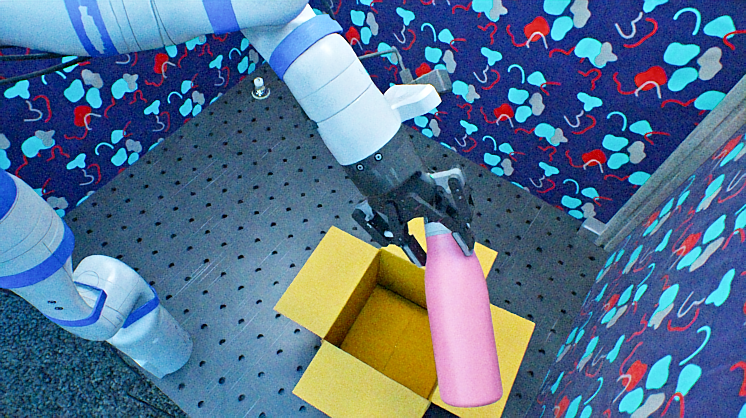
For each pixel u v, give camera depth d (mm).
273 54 410
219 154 1166
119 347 734
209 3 352
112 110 1015
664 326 515
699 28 678
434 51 1004
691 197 716
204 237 1041
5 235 438
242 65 1277
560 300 985
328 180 1133
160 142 1179
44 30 334
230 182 1122
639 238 867
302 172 1144
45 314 586
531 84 914
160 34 363
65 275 526
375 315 949
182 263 1006
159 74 1067
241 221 1065
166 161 1150
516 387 889
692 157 786
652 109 802
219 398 863
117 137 1064
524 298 985
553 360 918
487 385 499
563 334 946
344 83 410
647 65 757
